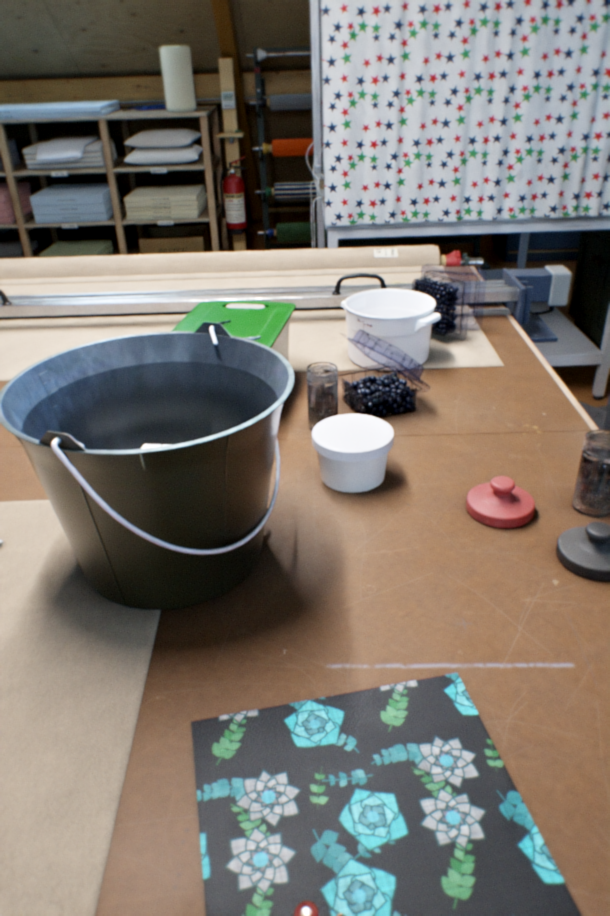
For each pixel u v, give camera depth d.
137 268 2.138
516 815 0.584
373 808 0.593
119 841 0.578
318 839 0.571
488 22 2.476
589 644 0.749
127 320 1.684
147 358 0.927
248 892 0.537
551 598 0.812
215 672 0.731
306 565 0.877
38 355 1.516
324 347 1.505
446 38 2.509
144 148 4.860
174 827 0.587
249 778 0.621
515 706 0.682
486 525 0.938
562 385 1.308
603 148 2.691
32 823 0.592
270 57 5.007
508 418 1.200
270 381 0.856
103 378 0.910
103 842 0.576
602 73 2.577
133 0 4.445
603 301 3.606
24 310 1.616
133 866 0.560
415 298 1.450
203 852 0.565
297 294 1.619
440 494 1.005
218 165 5.316
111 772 0.632
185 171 6.531
